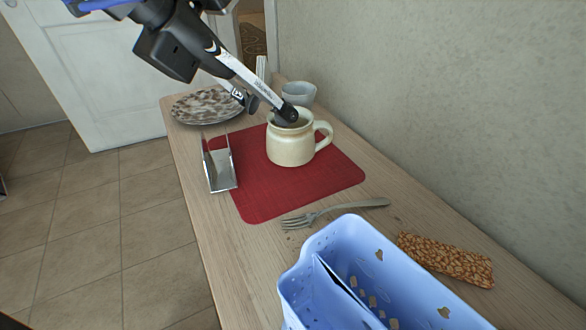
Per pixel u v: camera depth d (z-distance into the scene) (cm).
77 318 104.9
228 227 43.5
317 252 26.3
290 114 40.4
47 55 146.2
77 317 105.1
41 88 201.3
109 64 160.1
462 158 42.6
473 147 40.5
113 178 166.9
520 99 33.2
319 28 66.2
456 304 20.2
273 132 50.8
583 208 31.0
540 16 29.1
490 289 34.6
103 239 132.6
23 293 113.2
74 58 151.8
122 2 21.5
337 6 57.8
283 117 39.9
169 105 76.6
